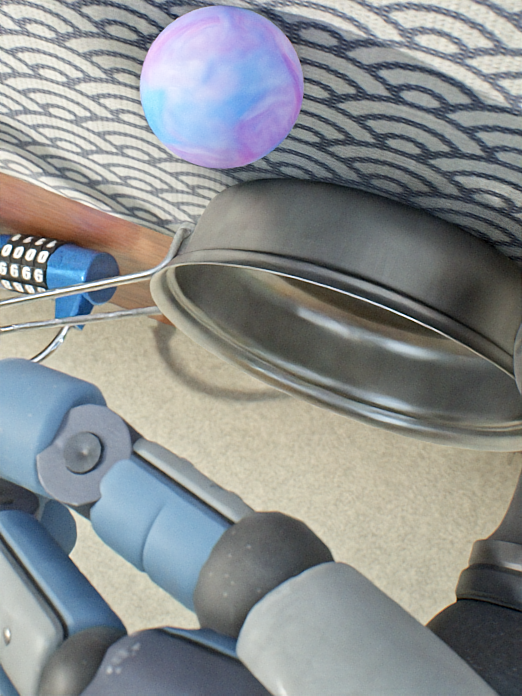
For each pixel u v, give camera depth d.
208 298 0.384
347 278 0.293
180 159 0.346
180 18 0.248
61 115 0.353
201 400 0.519
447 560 0.475
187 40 0.240
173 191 0.371
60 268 0.458
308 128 0.294
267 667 0.129
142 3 0.272
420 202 0.306
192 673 0.129
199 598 0.141
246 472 0.502
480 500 0.484
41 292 0.371
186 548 0.144
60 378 0.165
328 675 0.124
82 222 0.447
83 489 0.153
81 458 0.155
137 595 0.485
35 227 0.479
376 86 0.263
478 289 0.300
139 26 0.283
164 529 0.146
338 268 0.298
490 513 0.481
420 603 0.469
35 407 0.161
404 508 0.487
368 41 0.247
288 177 0.326
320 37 0.254
